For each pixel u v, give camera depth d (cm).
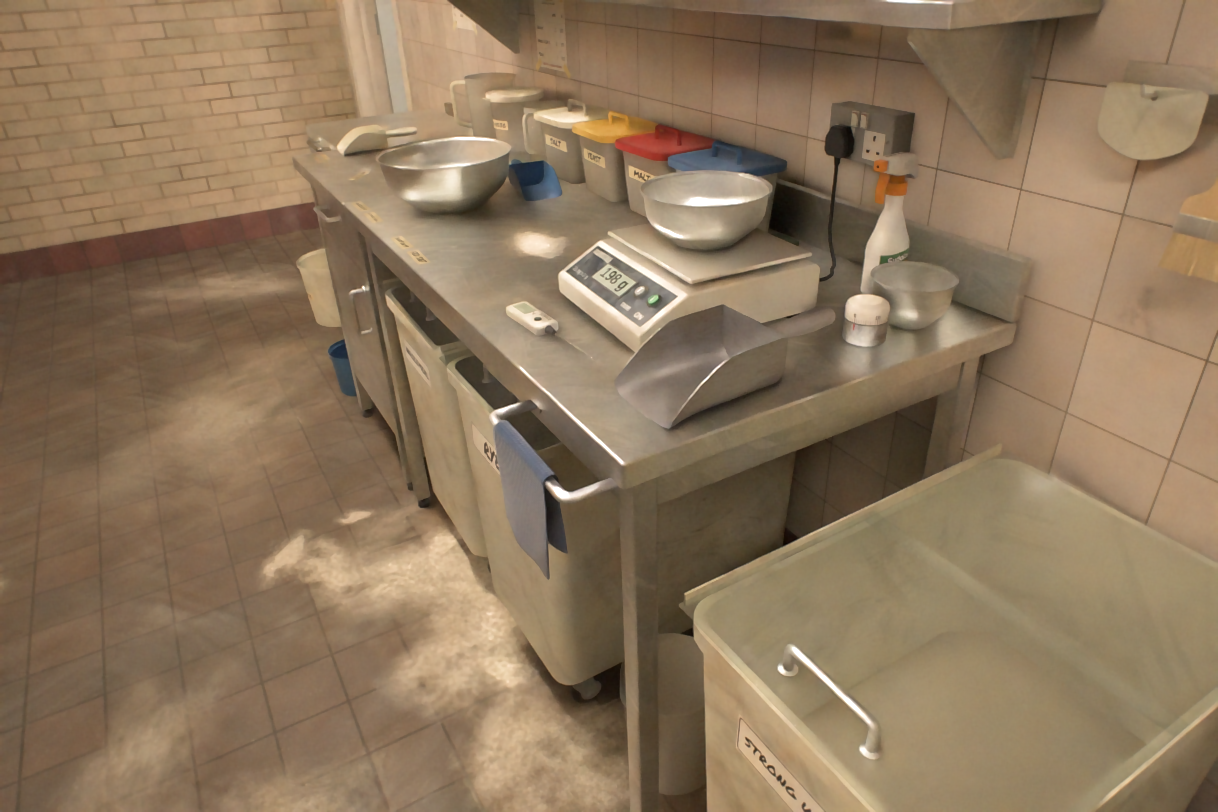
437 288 140.9
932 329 120.0
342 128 287.4
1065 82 107.8
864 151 135.4
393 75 433.0
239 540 220.9
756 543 170.0
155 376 308.8
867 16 98.7
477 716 168.0
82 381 307.2
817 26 142.5
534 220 173.4
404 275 156.6
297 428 271.7
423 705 170.9
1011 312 120.0
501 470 116.4
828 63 142.6
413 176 169.3
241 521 228.3
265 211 449.3
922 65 126.1
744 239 126.7
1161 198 101.4
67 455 261.7
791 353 114.7
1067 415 121.1
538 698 171.5
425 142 191.6
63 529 227.8
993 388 131.3
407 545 216.8
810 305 123.8
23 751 164.2
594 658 158.6
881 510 113.2
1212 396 102.7
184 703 173.4
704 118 177.8
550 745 161.4
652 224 122.3
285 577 207.3
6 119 375.8
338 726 167.0
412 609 195.8
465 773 156.6
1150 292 105.7
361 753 161.2
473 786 154.1
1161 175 100.7
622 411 102.2
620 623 158.0
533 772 156.3
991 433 134.1
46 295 387.2
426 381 179.3
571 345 117.4
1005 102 112.4
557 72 231.2
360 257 204.1
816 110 148.2
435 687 175.0
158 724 168.9
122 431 273.8
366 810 150.5
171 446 264.4
